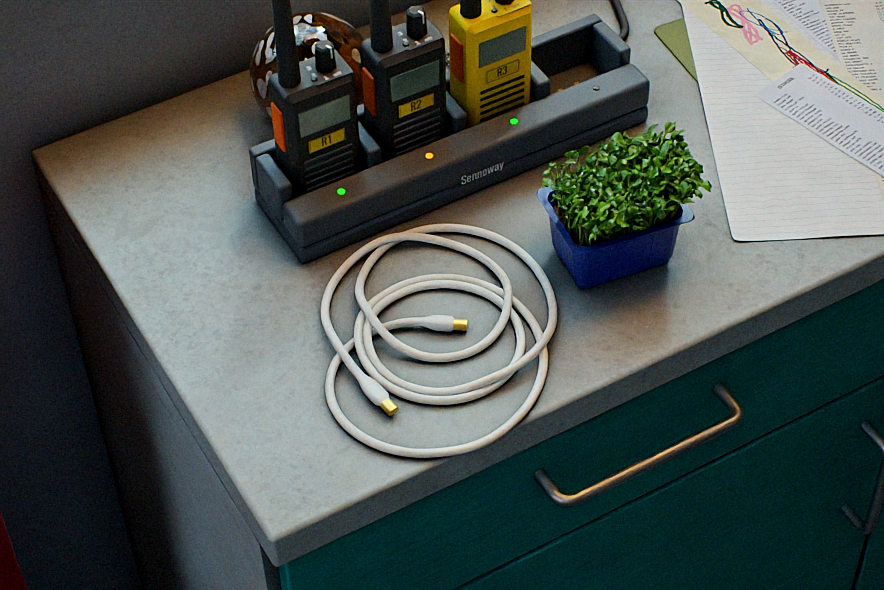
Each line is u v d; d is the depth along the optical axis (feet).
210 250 4.544
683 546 5.014
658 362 4.279
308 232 4.429
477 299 4.411
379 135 4.529
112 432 5.477
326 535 4.040
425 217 4.606
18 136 4.802
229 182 4.709
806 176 4.666
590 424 4.343
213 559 4.720
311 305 4.410
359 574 4.254
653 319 4.354
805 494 5.194
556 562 4.703
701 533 5.018
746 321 4.362
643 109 4.792
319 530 4.013
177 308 4.413
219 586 4.805
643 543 4.881
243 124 4.859
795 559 5.450
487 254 4.513
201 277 4.481
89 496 5.926
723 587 5.320
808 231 4.536
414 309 4.393
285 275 4.479
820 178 4.660
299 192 4.490
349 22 5.144
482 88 4.576
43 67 4.696
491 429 4.138
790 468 5.037
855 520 5.337
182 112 4.898
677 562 5.059
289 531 3.963
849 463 5.209
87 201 4.673
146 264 4.516
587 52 4.891
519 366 4.214
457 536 4.367
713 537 5.072
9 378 5.379
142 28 4.779
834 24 5.071
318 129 4.370
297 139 4.358
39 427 5.586
